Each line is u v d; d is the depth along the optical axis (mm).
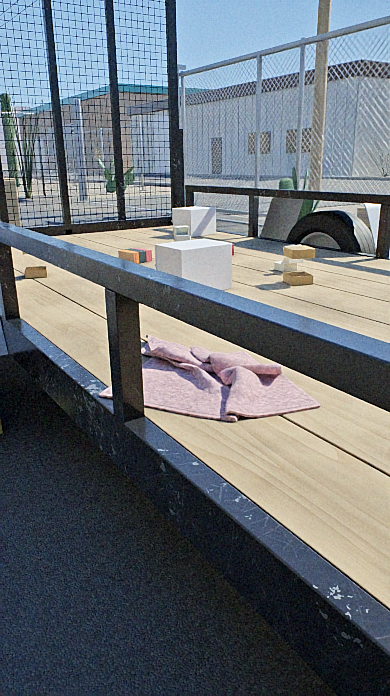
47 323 1419
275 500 665
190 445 797
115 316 805
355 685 498
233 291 1729
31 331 1340
